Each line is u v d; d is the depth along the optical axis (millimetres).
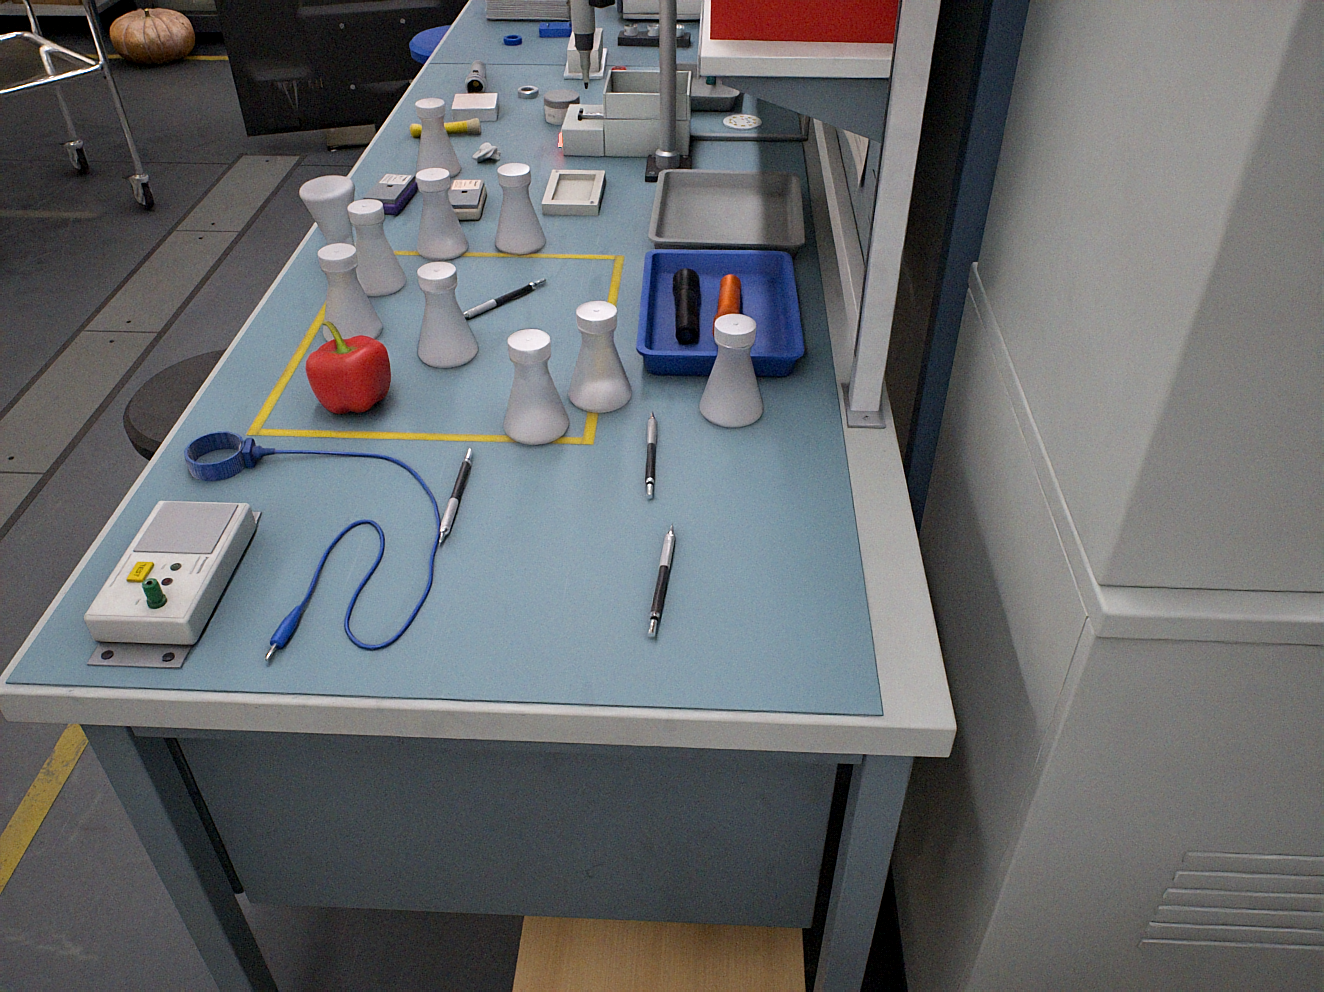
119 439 2437
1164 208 662
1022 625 928
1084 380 793
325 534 985
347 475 1053
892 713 825
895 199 988
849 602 914
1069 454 821
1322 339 628
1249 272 604
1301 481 692
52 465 2360
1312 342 629
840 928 1036
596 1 1549
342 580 937
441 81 1964
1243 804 873
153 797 956
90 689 846
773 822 1018
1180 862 927
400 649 874
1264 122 552
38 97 4211
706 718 823
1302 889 944
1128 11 729
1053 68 887
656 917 1133
